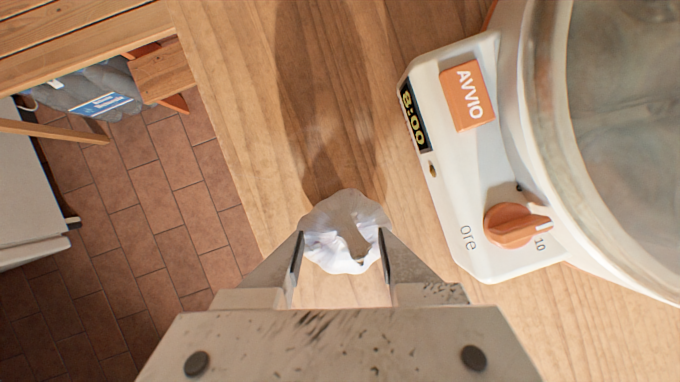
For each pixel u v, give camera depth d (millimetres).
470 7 180
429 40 181
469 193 137
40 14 588
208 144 1058
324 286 192
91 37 591
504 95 128
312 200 188
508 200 138
